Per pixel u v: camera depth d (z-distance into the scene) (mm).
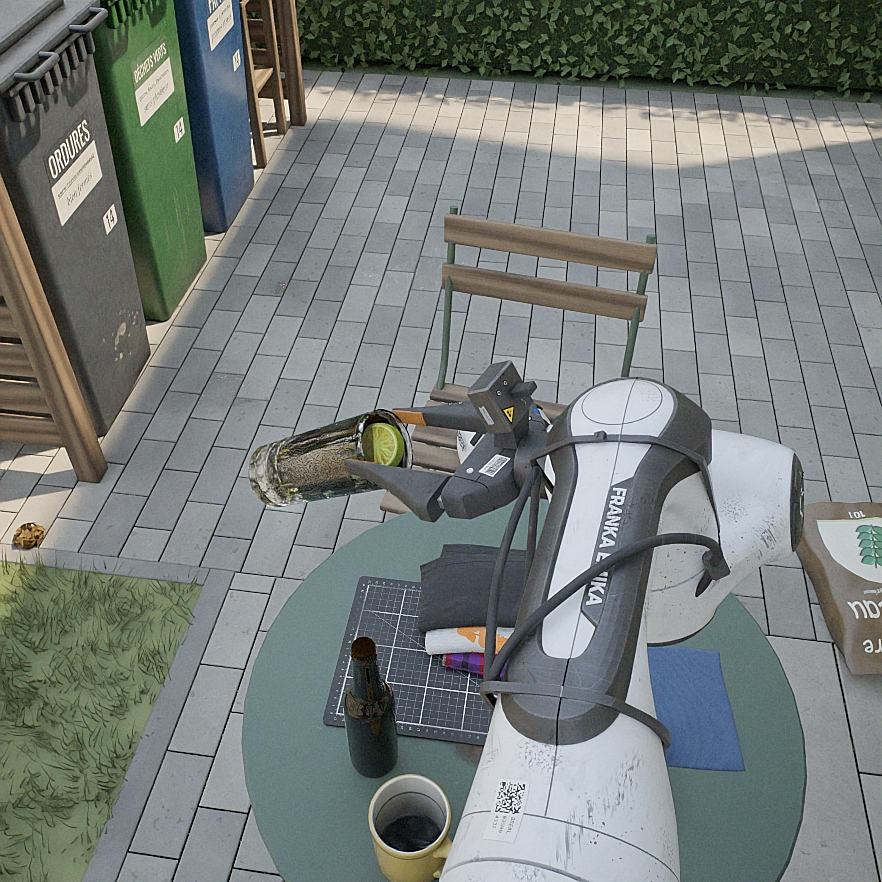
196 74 2781
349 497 2294
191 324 2812
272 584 2093
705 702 1086
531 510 569
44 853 1655
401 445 828
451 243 1732
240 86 3143
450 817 891
